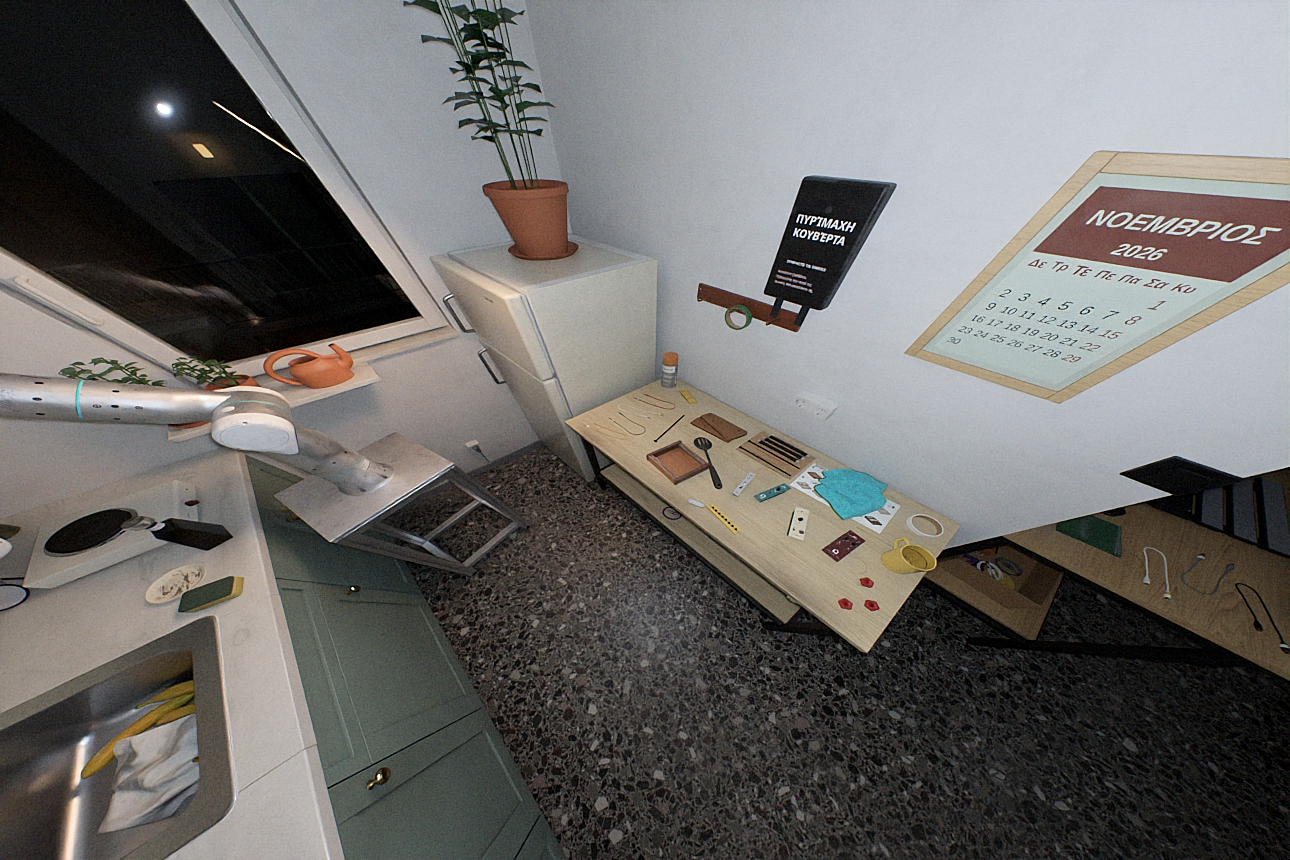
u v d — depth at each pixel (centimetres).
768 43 58.1
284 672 67.8
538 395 130.9
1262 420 48.8
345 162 84.4
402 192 94.7
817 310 84.2
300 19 67.3
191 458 109.8
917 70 49.2
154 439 101.4
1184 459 56.6
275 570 88.5
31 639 72.1
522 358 110.1
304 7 66.7
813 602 80.7
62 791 64.6
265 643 71.5
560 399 124.8
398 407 142.4
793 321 89.6
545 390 117.7
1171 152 40.4
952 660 136.8
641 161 90.4
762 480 107.4
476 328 127.4
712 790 110.6
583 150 101.5
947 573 135.7
